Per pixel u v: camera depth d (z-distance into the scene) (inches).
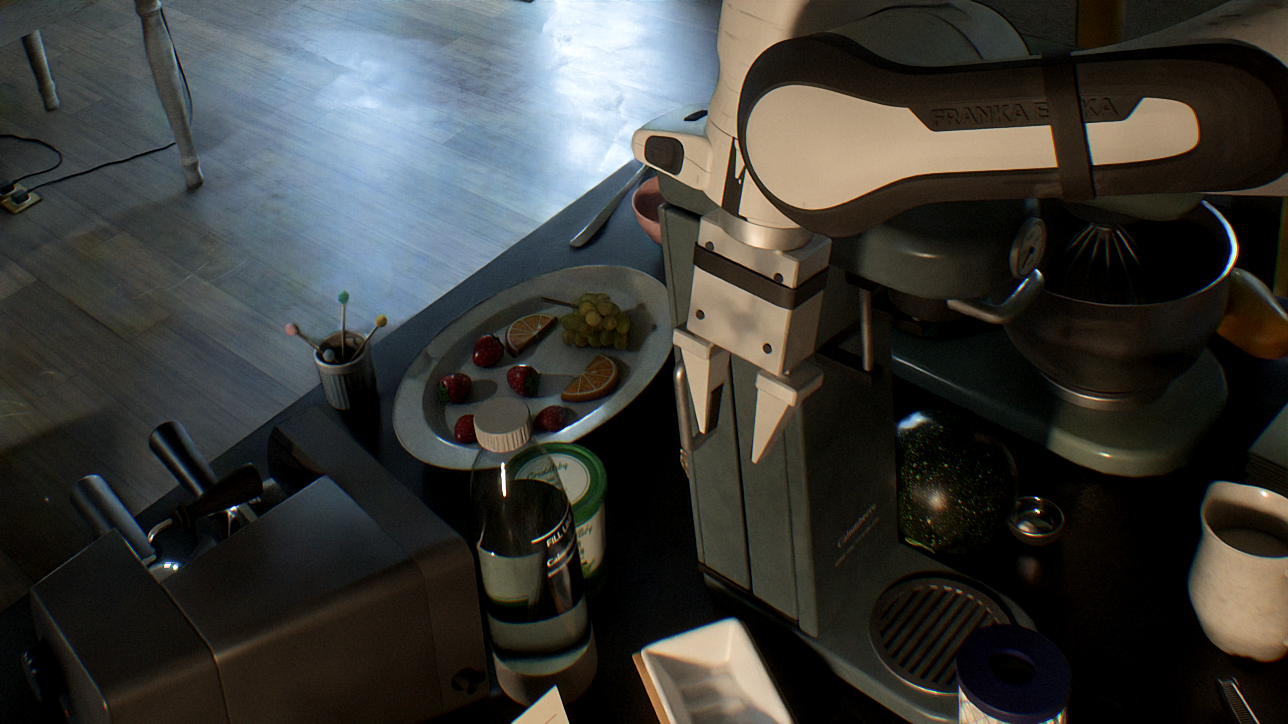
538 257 68.23
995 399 53.35
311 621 42.51
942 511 46.67
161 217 147.27
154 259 140.35
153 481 111.77
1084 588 46.86
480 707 46.34
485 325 63.08
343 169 150.33
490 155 148.27
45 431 119.27
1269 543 43.98
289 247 138.57
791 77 27.23
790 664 45.99
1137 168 23.56
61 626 43.17
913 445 47.77
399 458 57.32
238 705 42.39
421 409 58.51
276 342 125.33
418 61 170.34
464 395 59.20
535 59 166.14
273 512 46.39
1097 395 51.98
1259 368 54.50
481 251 132.98
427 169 147.70
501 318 63.49
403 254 134.50
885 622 45.48
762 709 43.26
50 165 161.12
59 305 135.70
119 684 40.94
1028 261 36.57
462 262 131.86
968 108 25.12
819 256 33.94
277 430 50.28
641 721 44.97
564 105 155.33
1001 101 24.77
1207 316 48.79
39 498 112.03
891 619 45.70
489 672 47.49
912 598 46.30
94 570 45.09
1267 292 55.09
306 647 42.68
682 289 43.25
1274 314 54.10
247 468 47.17
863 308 39.50
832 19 30.92
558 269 67.12
